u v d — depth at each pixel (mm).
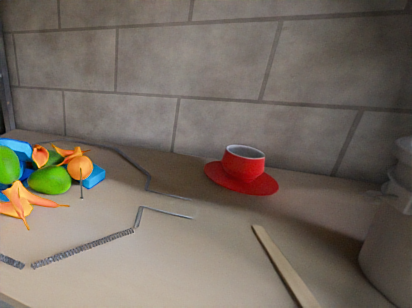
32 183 473
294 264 329
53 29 726
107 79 711
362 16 453
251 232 387
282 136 577
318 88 517
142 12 608
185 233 387
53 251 354
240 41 545
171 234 385
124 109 722
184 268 325
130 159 652
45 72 792
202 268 324
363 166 533
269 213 432
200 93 619
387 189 277
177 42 599
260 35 526
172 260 337
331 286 298
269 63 537
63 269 325
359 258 329
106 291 295
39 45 766
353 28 464
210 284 302
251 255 344
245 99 581
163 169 596
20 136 840
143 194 493
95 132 794
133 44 645
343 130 525
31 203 455
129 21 628
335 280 305
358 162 534
